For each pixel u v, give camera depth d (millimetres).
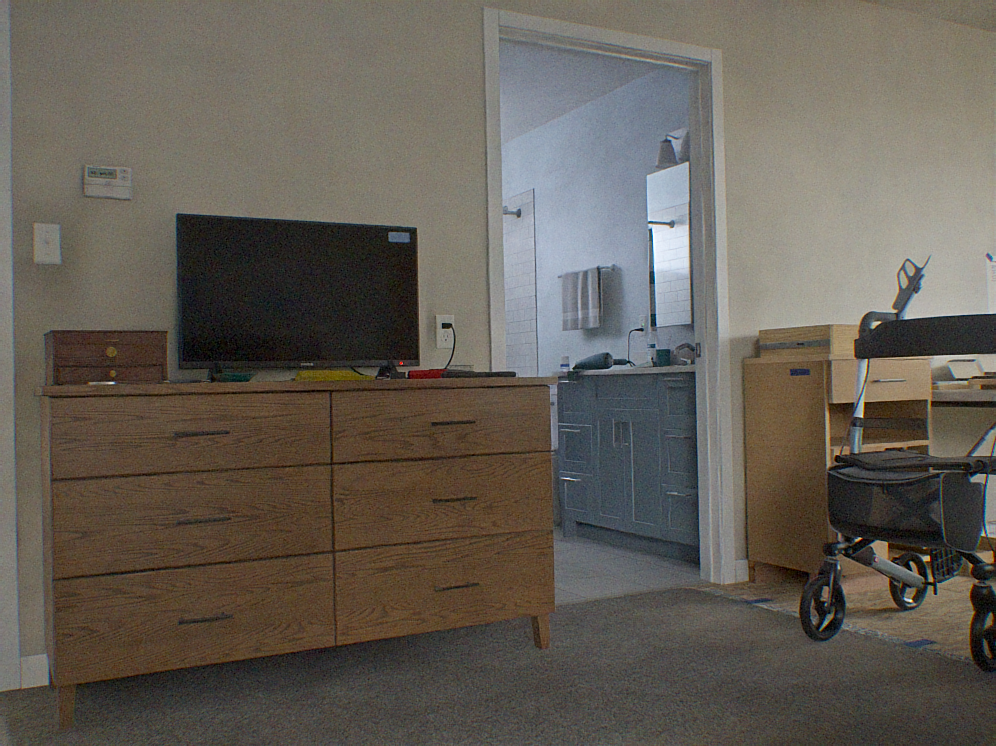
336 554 2608
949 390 3718
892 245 4313
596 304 5531
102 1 2794
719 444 3821
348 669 2772
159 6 2868
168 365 2860
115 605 2346
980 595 2547
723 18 3883
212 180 2931
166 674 2757
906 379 3655
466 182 3331
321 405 2598
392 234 3034
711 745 2131
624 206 5421
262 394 2525
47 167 2718
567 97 5614
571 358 5933
